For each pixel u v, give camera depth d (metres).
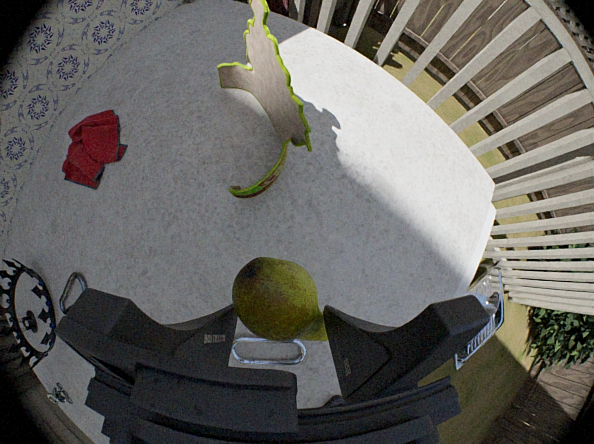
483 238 0.296
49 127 0.191
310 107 0.272
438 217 0.280
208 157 0.246
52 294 0.173
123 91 0.236
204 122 0.250
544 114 0.251
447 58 1.009
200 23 0.272
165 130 0.241
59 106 0.190
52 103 0.166
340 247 0.255
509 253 0.803
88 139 0.190
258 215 0.246
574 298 0.431
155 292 0.217
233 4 0.289
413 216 0.274
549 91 0.519
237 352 0.223
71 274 0.182
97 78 0.228
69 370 0.152
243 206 0.245
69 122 0.211
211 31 0.272
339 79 0.286
